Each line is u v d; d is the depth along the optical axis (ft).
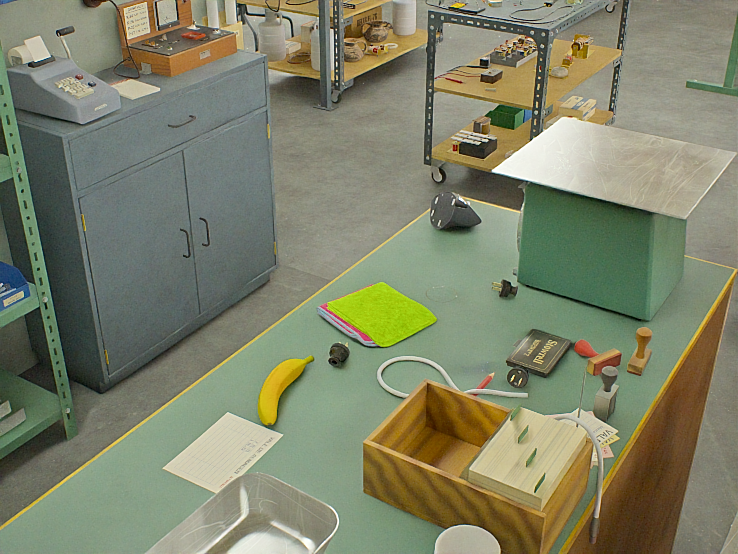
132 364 9.763
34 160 8.520
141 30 9.871
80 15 9.362
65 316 9.356
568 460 3.894
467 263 6.060
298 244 12.538
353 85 18.250
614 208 5.222
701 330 5.417
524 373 4.853
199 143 9.701
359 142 15.690
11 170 7.619
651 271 5.274
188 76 9.588
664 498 6.081
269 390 4.719
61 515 4.096
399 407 4.285
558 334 5.341
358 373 5.012
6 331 9.669
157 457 4.426
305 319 5.475
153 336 9.925
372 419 4.675
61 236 8.799
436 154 13.977
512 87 13.428
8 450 8.428
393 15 19.431
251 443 4.511
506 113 14.798
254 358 5.131
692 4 23.807
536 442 3.984
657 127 16.310
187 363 10.157
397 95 17.745
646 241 5.194
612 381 4.527
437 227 6.451
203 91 9.535
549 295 5.714
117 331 9.431
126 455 4.438
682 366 5.240
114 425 9.242
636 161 5.464
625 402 4.797
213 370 5.034
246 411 4.729
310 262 12.110
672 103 17.378
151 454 4.445
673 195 5.060
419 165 14.852
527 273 5.723
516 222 6.572
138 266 9.430
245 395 4.843
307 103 17.352
